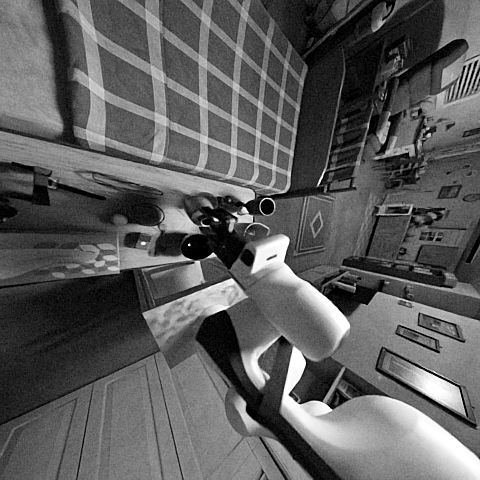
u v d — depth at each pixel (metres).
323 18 1.484
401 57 1.416
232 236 0.246
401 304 2.226
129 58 0.420
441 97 2.321
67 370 0.956
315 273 2.569
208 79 0.561
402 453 0.135
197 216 0.308
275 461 0.734
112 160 0.345
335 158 1.036
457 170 4.422
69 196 0.318
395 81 1.649
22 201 0.283
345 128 0.971
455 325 1.781
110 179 0.351
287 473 0.683
